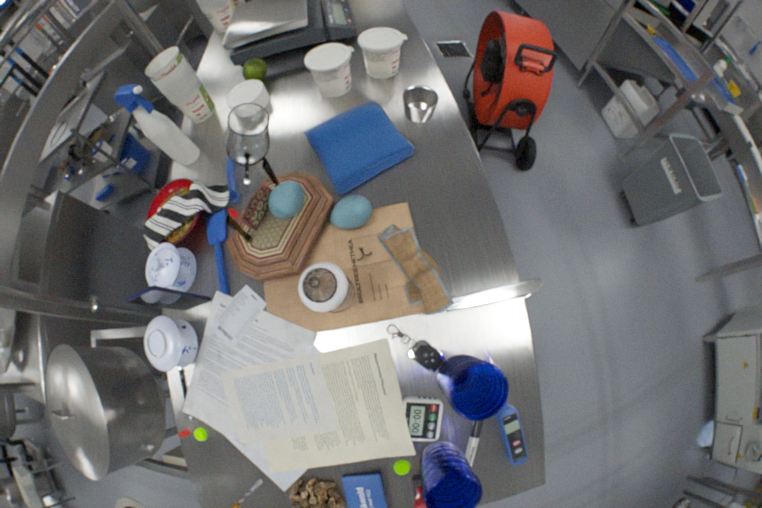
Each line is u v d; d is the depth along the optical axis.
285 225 0.475
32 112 0.391
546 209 1.400
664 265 1.234
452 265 0.484
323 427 0.426
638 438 0.976
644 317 1.176
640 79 1.672
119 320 0.812
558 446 1.062
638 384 1.078
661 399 1.015
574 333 1.215
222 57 0.716
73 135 0.823
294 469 0.403
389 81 0.609
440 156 0.542
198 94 0.557
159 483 1.119
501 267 0.476
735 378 0.649
